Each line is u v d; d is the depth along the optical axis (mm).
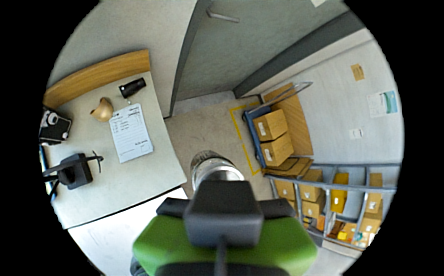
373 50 334
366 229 439
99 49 154
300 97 1165
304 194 1111
